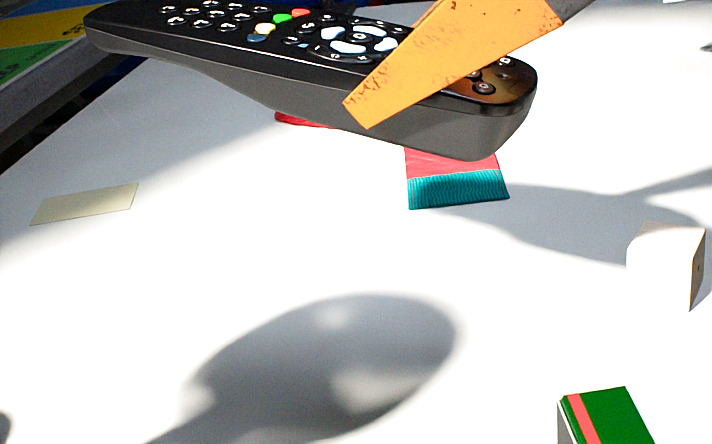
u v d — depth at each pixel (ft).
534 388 1.181
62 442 1.202
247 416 1.211
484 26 0.872
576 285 1.404
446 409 1.168
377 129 1.057
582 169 1.807
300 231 1.723
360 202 1.807
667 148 1.847
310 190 1.898
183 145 2.281
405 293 1.457
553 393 1.164
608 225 1.571
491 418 1.137
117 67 7.920
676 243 1.285
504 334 1.309
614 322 1.293
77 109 6.727
